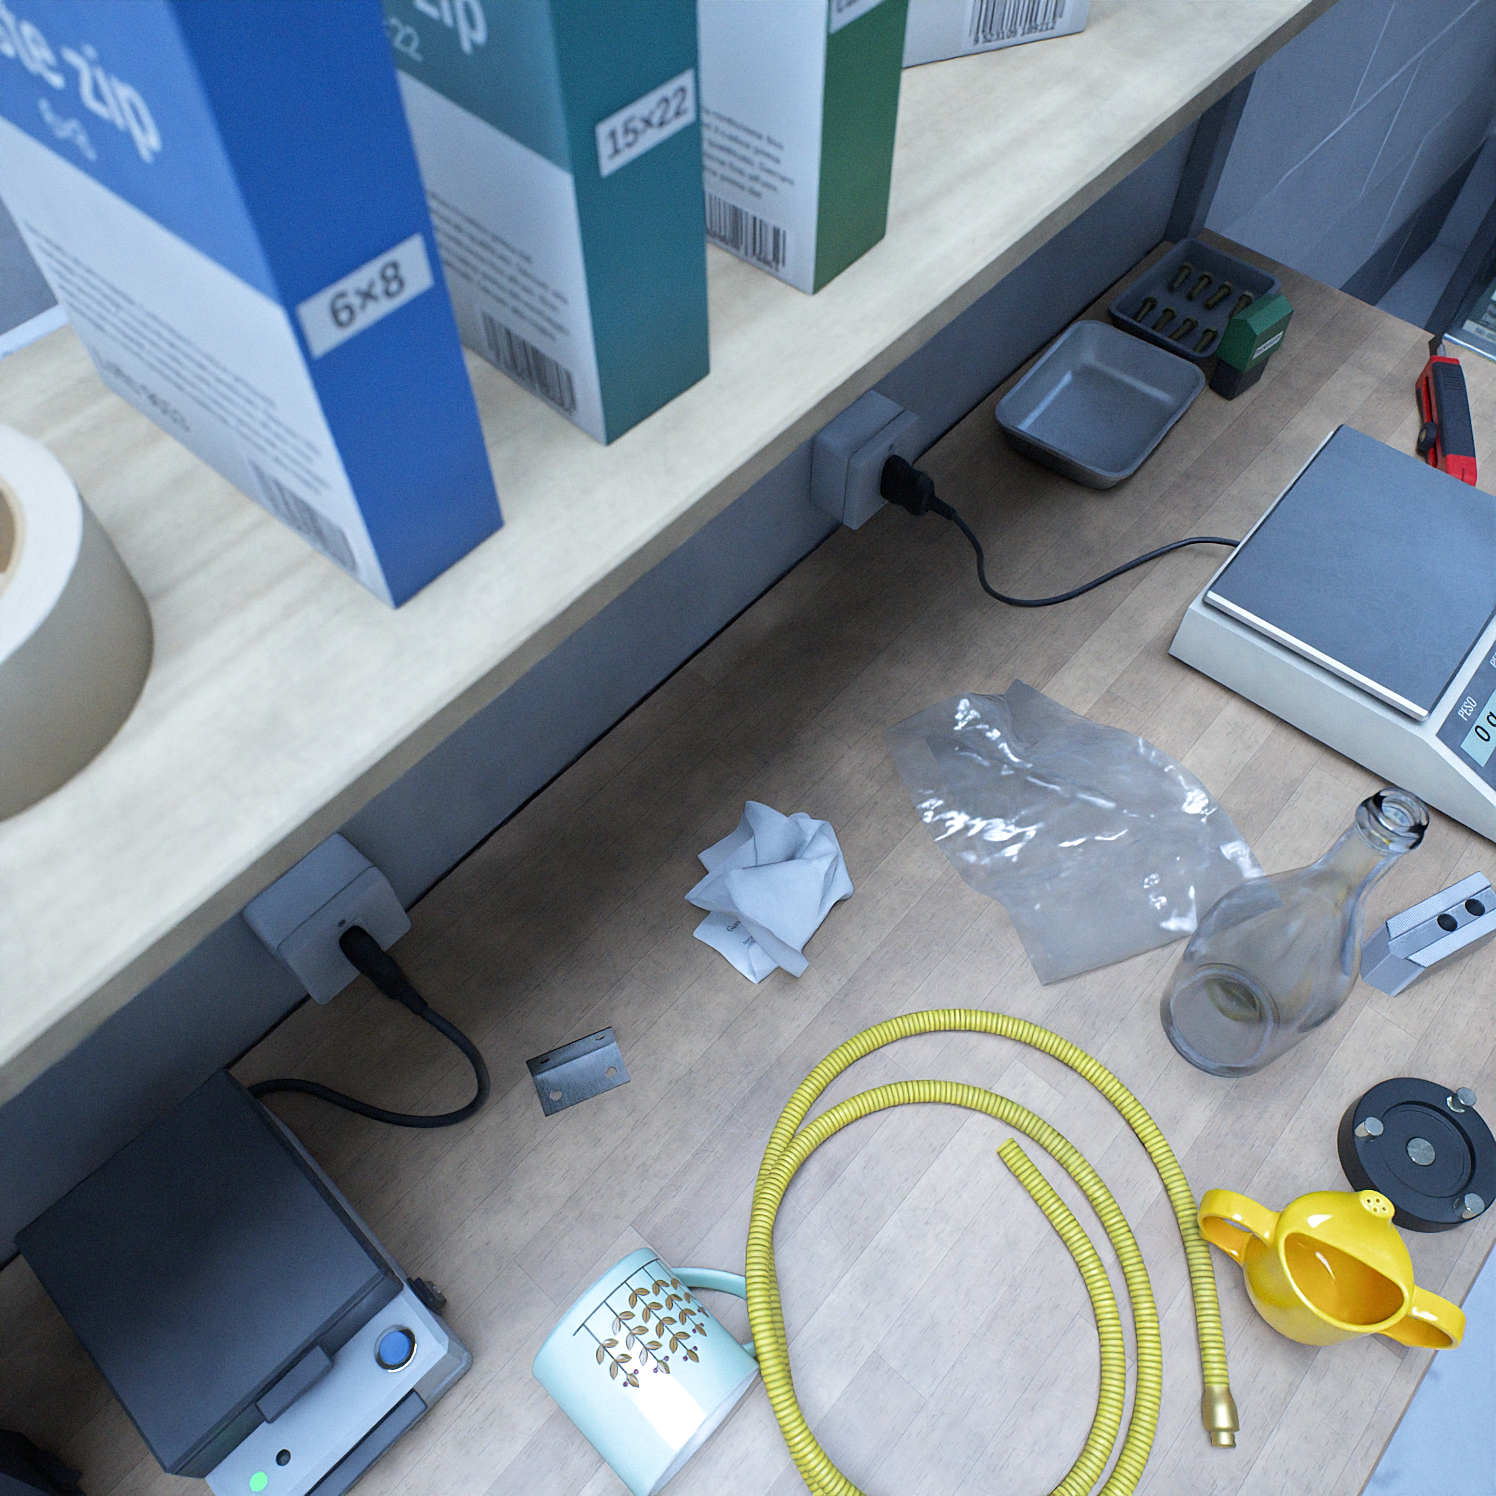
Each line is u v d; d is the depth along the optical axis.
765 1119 0.830
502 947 0.896
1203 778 0.972
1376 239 2.303
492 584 0.378
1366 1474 0.720
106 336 0.386
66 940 0.315
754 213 0.441
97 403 0.420
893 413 0.994
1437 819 0.953
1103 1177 0.809
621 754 0.984
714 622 1.034
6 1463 0.662
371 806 0.806
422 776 0.831
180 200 0.280
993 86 0.524
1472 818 0.928
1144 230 1.280
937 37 0.524
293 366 0.300
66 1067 0.720
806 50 0.381
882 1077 0.845
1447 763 0.909
